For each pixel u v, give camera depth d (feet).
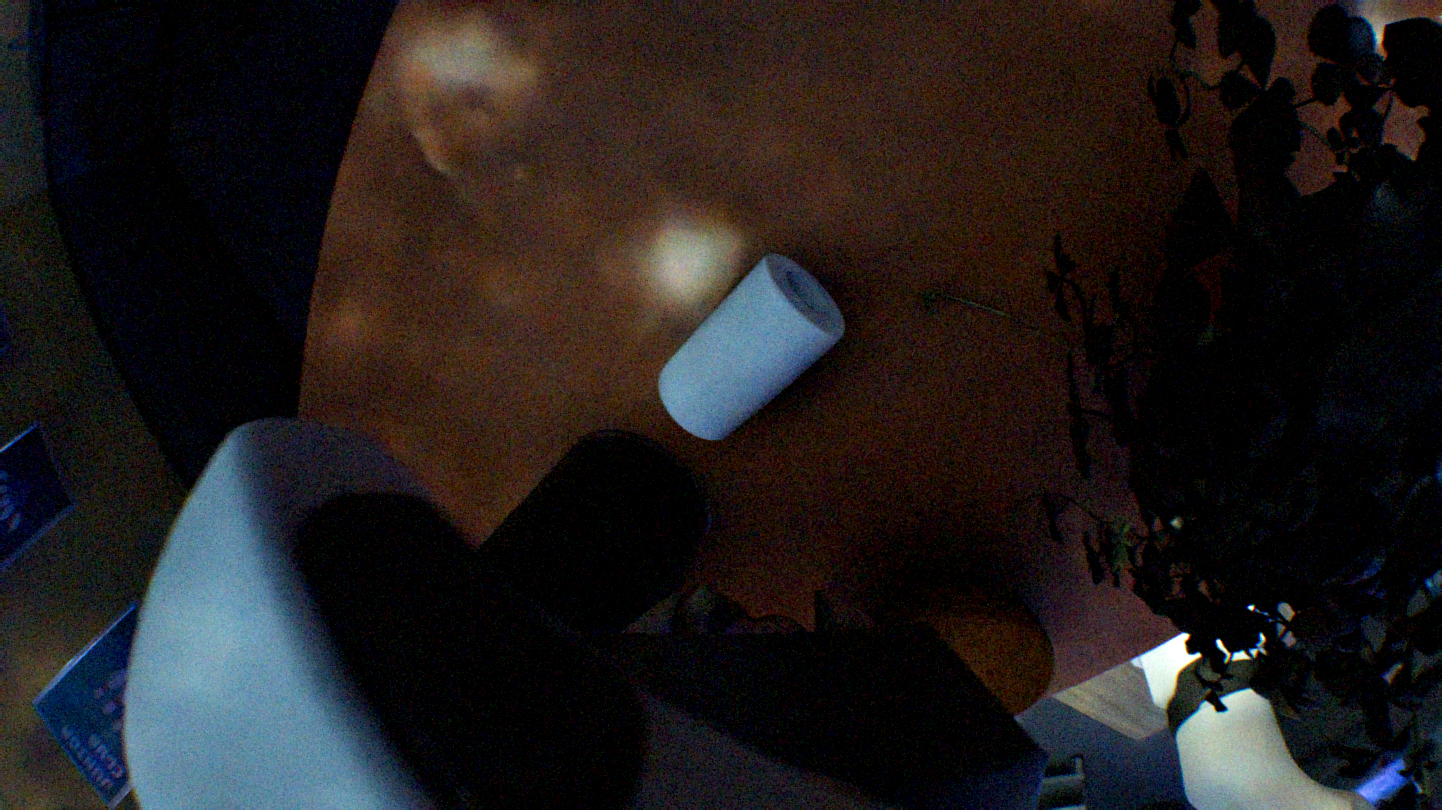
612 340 0.904
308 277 6.551
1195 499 0.346
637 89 0.689
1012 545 0.821
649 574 0.791
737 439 0.911
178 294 6.200
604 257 0.835
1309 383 0.216
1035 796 0.202
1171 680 1.184
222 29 4.923
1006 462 0.759
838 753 0.248
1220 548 0.303
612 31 0.656
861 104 0.606
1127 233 0.548
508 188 0.833
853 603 1.006
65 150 4.444
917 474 0.824
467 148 0.821
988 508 0.806
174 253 6.405
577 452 0.952
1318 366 0.208
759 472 0.929
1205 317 0.265
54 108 3.678
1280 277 0.204
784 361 0.661
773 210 0.712
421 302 1.027
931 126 0.589
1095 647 0.857
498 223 0.872
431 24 0.726
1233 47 0.265
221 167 6.349
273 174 5.899
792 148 0.663
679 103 0.681
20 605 2.349
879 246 0.685
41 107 2.292
